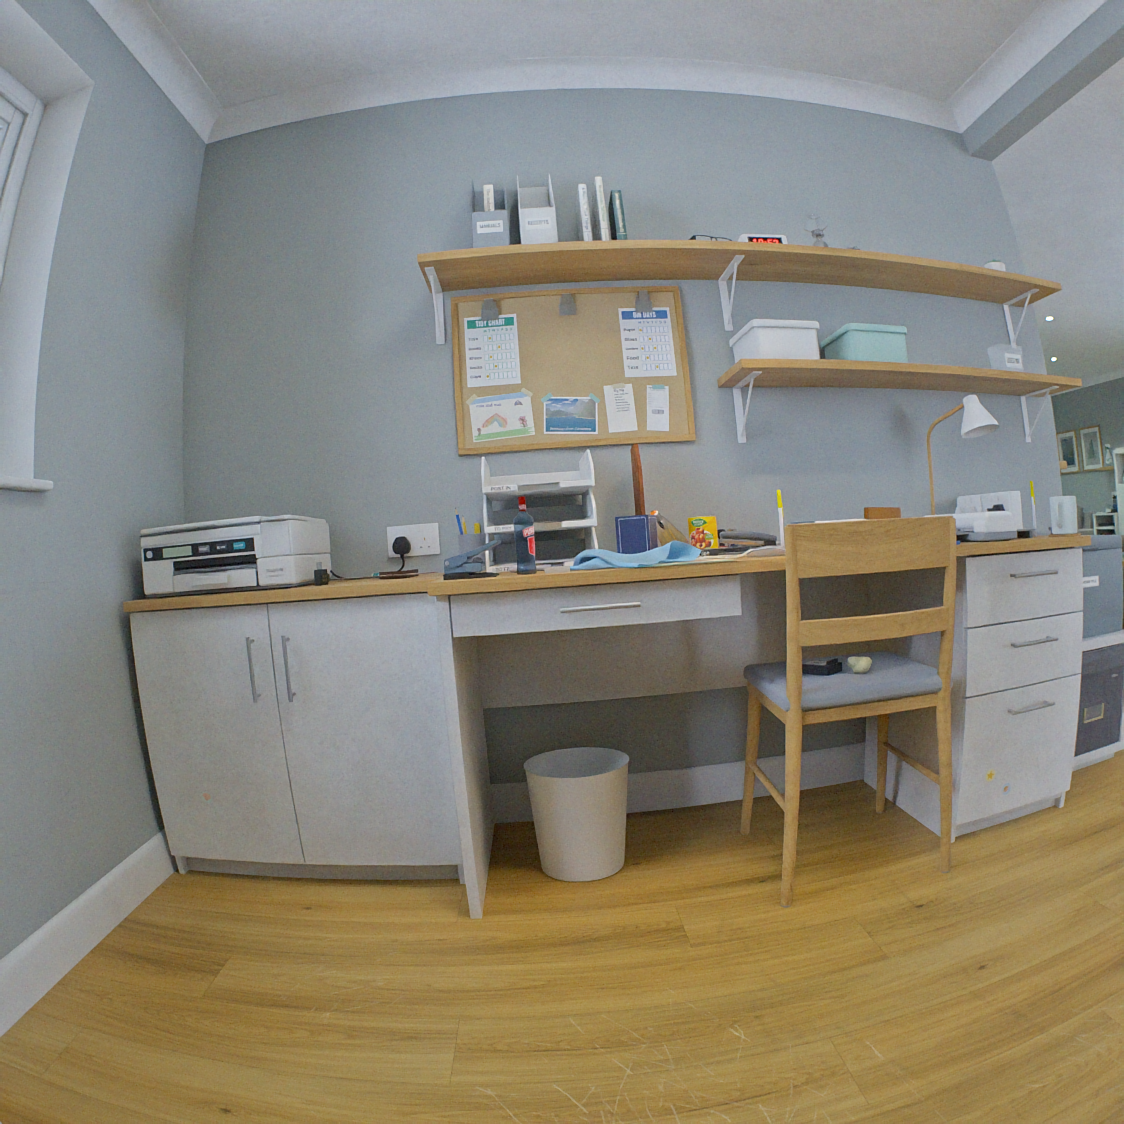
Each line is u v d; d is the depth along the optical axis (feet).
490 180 6.650
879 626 4.483
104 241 4.794
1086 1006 2.388
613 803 5.428
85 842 4.270
